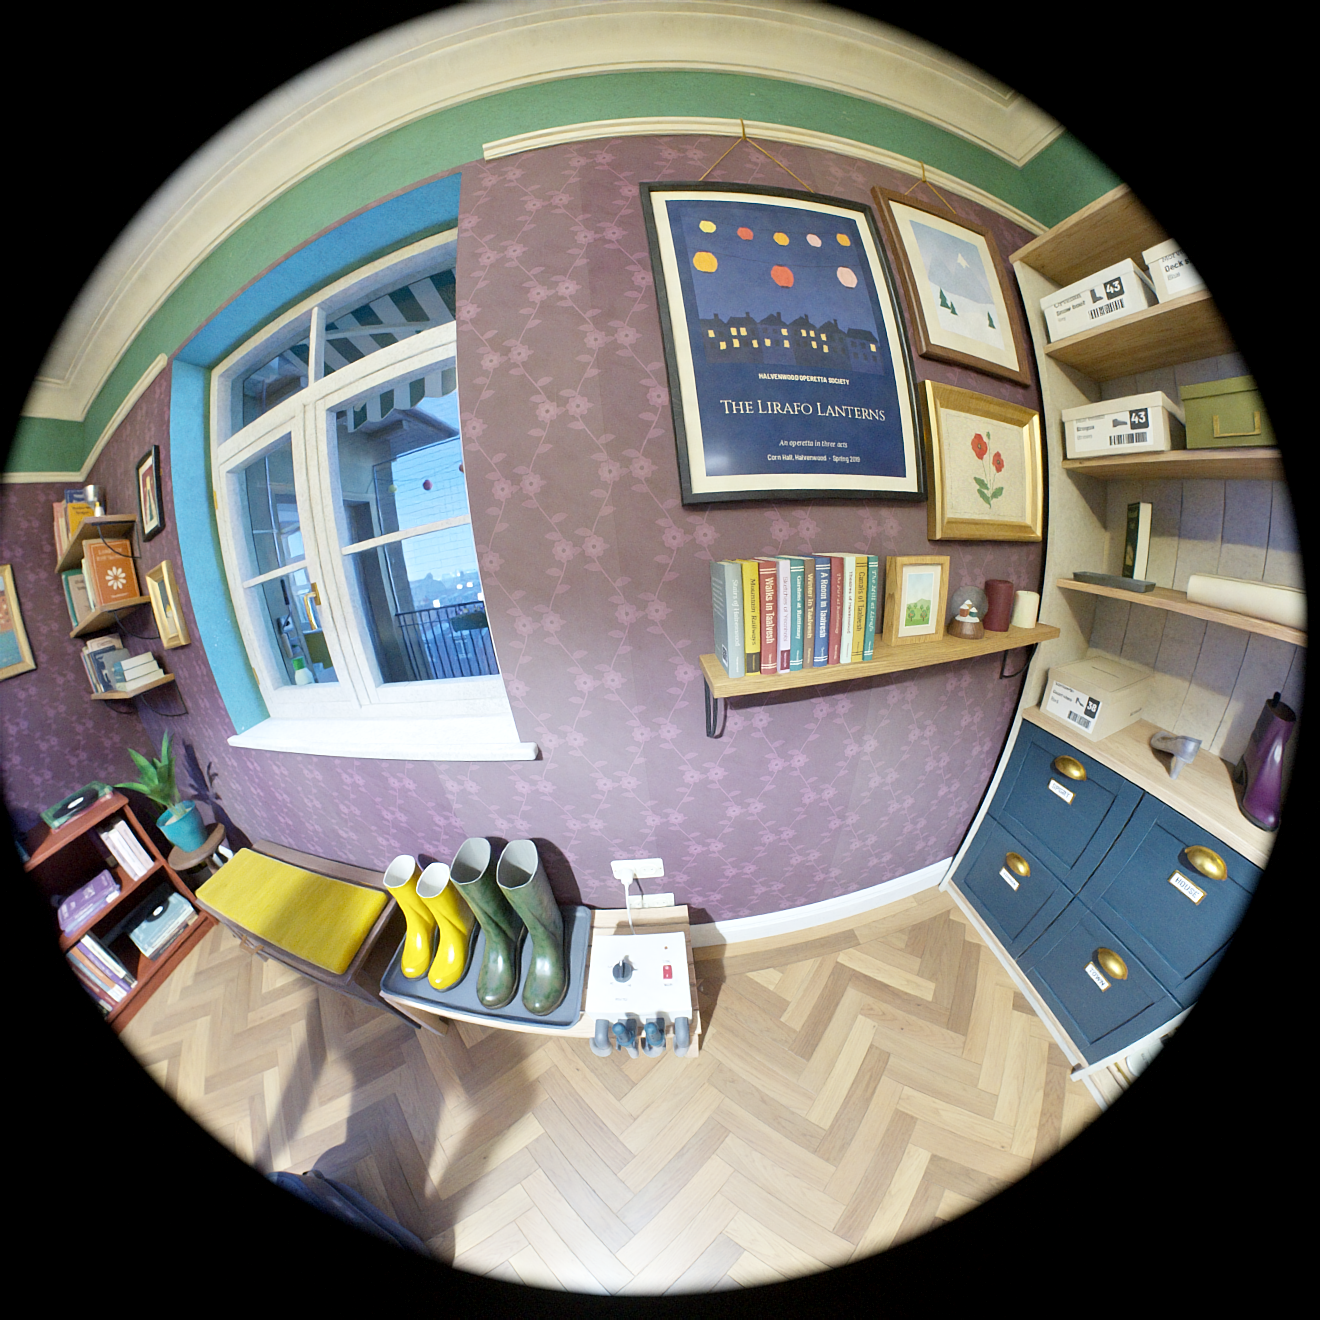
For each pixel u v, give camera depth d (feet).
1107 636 1.703
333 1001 1.922
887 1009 1.849
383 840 2.664
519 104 0.829
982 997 1.519
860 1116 1.016
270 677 2.731
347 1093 1.047
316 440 2.081
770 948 2.883
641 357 1.602
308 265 1.282
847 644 1.651
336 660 2.636
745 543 1.910
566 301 1.482
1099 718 1.367
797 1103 1.284
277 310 1.534
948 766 2.441
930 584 1.715
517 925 2.373
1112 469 1.156
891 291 1.330
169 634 1.974
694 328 1.516
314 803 2.573
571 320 1.523
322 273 1.440
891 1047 1.489
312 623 2.351
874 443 1.686
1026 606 1.691
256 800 2.658
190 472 1.751
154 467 1.419
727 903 2.859
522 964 2.165
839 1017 1.943
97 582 1.237
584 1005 1.836
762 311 1.470
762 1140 1.046
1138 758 1.044
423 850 2.670
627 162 1.119
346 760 2.375
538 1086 1.596
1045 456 1.636
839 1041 1.718
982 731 2.348
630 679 2.142
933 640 1.778
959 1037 1.289
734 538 1.903
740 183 1.121
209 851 2.123
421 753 2.195
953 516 1.797
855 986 2.195
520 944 2.309
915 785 2.482
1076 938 1.054
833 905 2.903
